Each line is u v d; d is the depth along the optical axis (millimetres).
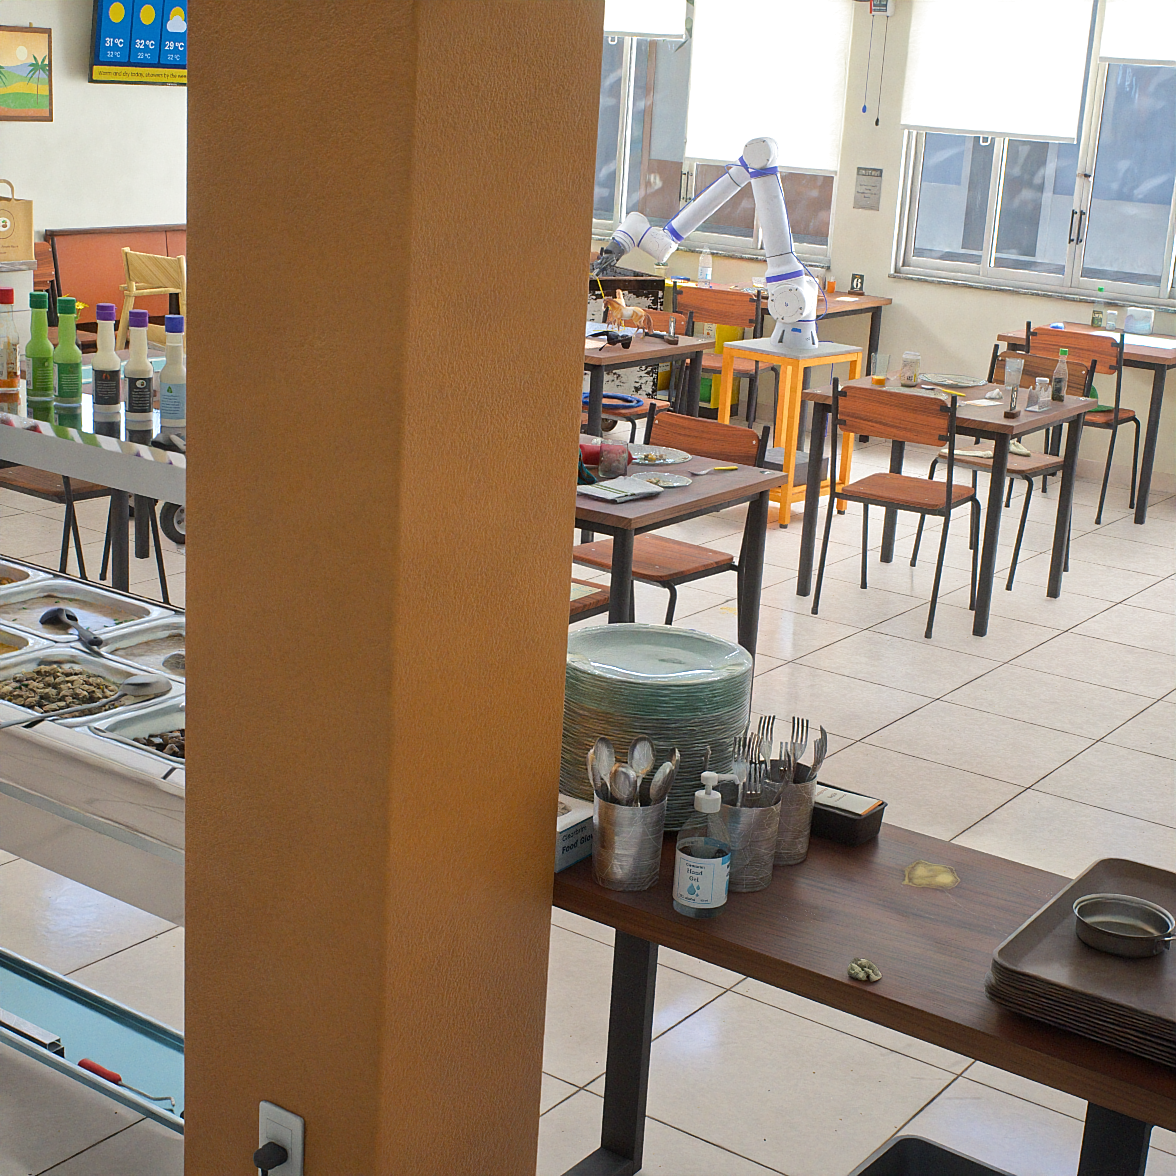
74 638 3263
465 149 2114
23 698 2979
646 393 9507
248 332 2232
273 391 2227
